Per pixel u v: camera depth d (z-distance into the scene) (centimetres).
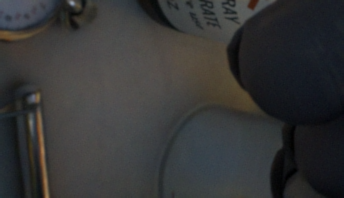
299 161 9.9
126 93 34.8
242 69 8.4
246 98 42.3
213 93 39.9
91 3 30.3
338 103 8.2
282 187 11.6
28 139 29.5
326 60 7.9
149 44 35.2
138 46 34.7
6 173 30.5
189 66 37.8
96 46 32.7
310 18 8.0
